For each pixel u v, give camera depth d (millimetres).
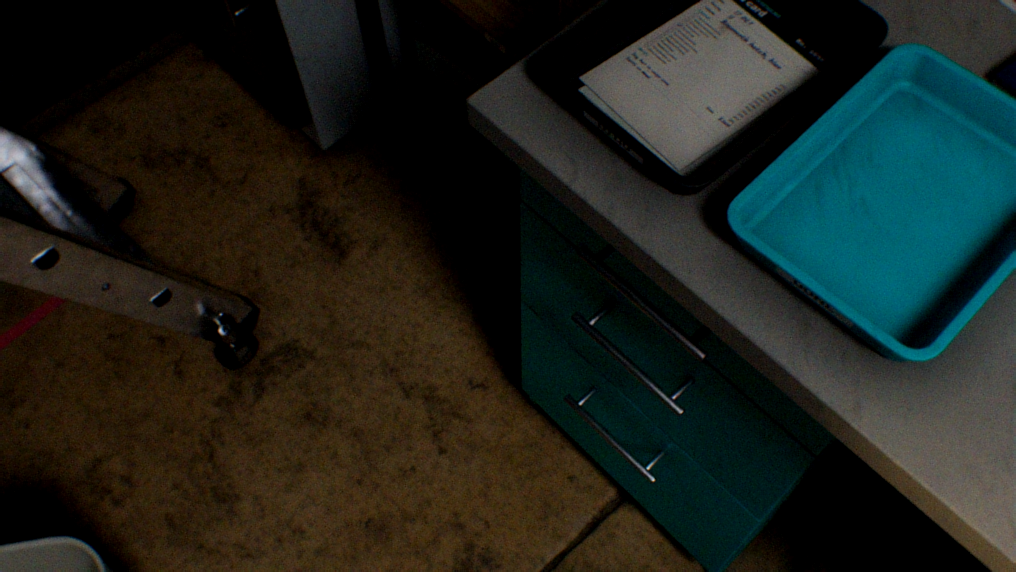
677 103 884
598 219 848
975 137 864
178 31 2099
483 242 1876
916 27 932
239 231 1900
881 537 1586
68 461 1678
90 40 1957
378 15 1700
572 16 1300
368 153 1986
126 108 2056
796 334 777
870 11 890
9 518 1631
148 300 1494
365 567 1579
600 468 1652
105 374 1757
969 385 752
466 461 1663
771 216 828
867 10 891
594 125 871
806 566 1565
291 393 1731
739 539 1272
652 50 915
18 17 1809
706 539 1379
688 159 853
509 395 1720
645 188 848
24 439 1699
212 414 1715
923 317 778
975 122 867
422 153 1983
